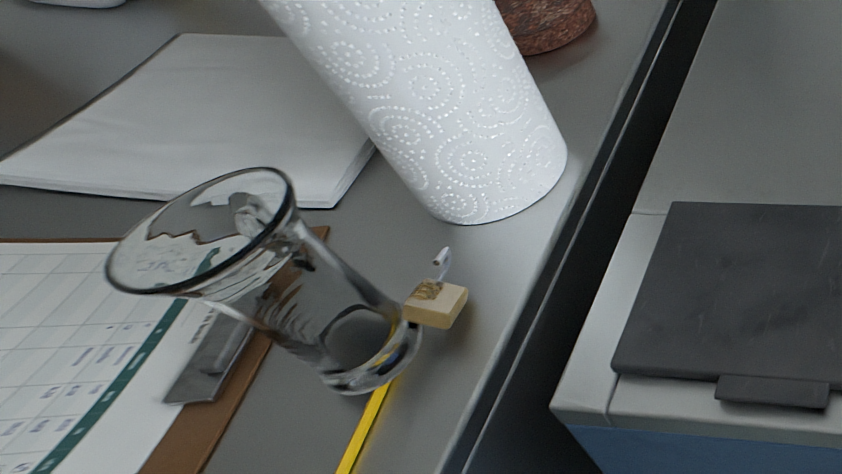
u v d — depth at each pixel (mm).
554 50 730
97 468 514
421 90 512
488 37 528
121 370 560
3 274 627
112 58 799
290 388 537
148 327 582
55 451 526
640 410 485
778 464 506
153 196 671
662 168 614
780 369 473
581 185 620
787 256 526
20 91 771
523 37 714
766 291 511
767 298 508
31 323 595
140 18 838
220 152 680
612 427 505
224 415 527
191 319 582
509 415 546
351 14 468
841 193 569
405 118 525
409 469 485
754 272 522
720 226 552
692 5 815
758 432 473
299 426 517
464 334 543
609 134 658
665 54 757
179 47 782
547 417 593
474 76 527
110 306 599
